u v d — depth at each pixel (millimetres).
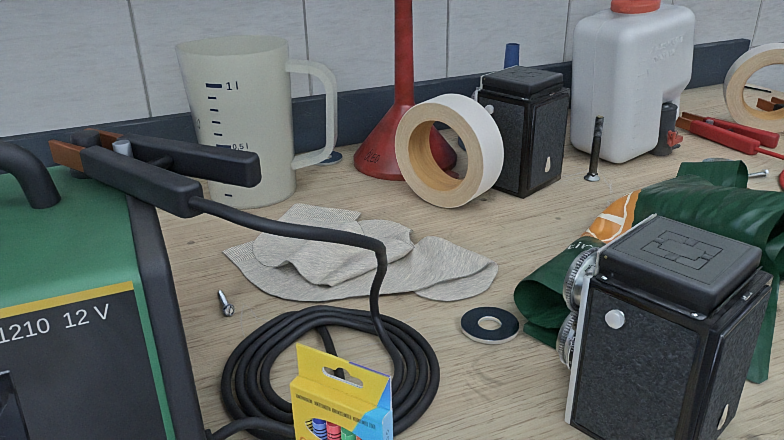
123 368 296
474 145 633
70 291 284
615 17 737
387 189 738
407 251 575
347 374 453
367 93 852
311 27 807
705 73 1082
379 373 289
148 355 299
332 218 667
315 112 834
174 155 369
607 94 745
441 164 771
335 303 532
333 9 809
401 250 572
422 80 898
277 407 420
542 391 433
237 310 526
